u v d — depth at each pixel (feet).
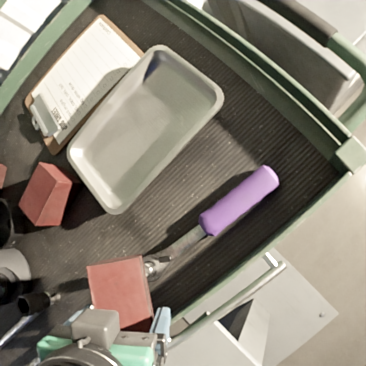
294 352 3.390
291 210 0.970
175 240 1.123
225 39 1.083
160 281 1.132
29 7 1.382
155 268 1.093
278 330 3.474
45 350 0.508
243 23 2.751
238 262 1.025
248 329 2.674
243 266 0.907
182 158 1.139
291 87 0.921
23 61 1.459
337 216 3.376
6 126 1.592
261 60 0.952
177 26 1.200
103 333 0.513
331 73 1.865
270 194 1.003
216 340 1.266
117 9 1.345
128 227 1.205
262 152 1.025
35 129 1.478
